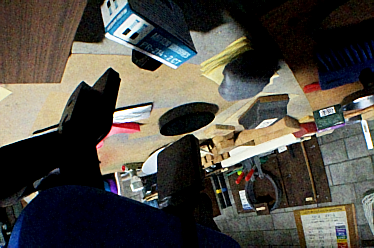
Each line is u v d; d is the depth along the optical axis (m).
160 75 0.196
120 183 0.585
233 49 0.173
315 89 0.280
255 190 2.505
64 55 0.085
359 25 0.134
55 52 0.080
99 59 0.138
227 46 0.174
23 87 0.125
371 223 1.631
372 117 0.552
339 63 0.186
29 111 0.159
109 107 0.068
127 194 3.777
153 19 0.083
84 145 0.060
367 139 1.428
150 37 0.091
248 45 0.166
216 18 0.131
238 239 3.038
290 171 2.078
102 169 0.495
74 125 0.057
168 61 0.119
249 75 0.174
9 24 0.053
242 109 0.382
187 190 0.117
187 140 0.124
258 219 2.643
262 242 2.715
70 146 0.053
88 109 0.068
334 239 1.949
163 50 0.106
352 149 1.562
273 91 0.321
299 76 0.238
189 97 0.272
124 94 0.208
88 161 0.058
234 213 2.936
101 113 0.064
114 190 0.569
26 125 0.177
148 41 0.094
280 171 2.177
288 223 2.328
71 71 0.137
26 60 0.075
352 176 1.641
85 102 0.067
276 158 2.149
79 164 0.055
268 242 2.639
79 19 0.068
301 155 1.927
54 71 0.093
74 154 0.054
